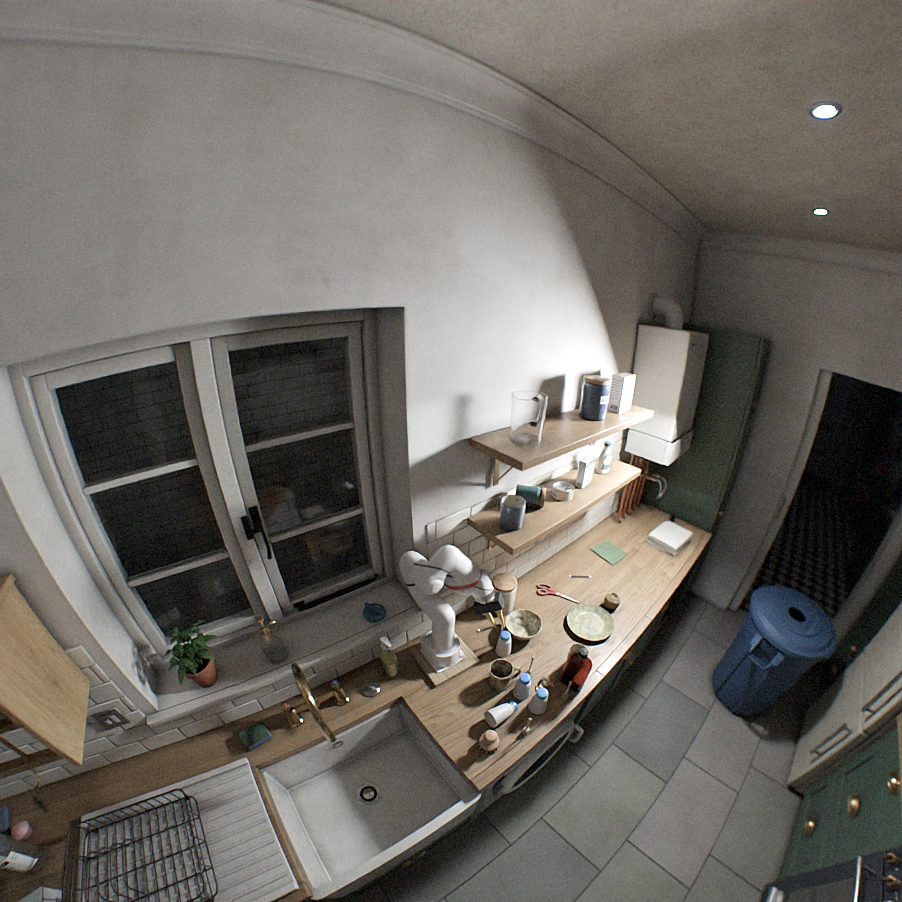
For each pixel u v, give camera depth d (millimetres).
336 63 478
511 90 687
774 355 1739
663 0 298
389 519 1245
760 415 1906
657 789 1197
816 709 1199
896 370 1123
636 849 933
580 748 1497
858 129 400
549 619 1388
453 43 509
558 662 1183
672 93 579
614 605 1387
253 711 894
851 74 275
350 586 1249
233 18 309
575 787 1289
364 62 504
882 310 1112
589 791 1258
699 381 1716
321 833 712
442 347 953
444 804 858
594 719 1659
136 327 481
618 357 1589
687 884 725
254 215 549
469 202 838
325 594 1191
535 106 759
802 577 2490
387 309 911
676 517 2086
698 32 347
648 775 1281
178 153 404
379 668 1150
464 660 1185
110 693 562
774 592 1558
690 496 1981
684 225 1660
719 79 463
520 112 779
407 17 417
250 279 595
